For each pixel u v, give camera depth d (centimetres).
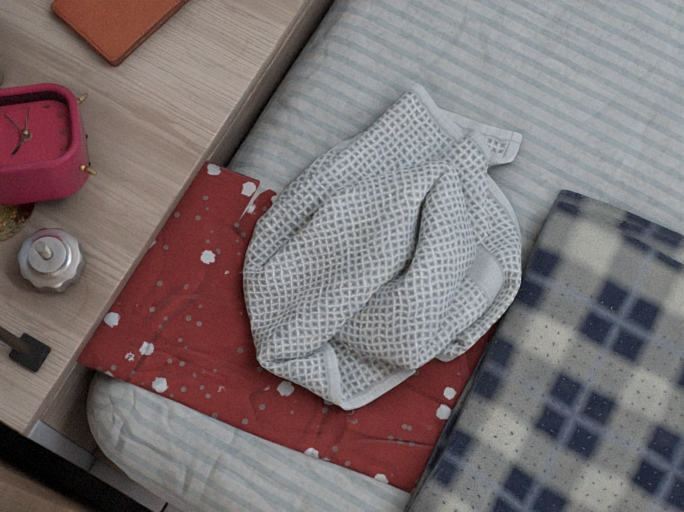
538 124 118.6
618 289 112.3
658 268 112.6
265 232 114.5
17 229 115.0
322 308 110.0
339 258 111.4
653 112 118.6
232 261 115.8
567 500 108.0
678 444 109.0
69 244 112.4
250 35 119.5
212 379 113.1
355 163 114.8
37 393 111.3
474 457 108.0
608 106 118.8
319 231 111.5
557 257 113.1
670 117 118.5
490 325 111.4
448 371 112.9
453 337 110.7
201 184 117.9
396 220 110.1
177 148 116.8
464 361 113.1
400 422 111.8
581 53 120.3
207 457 111.5
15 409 111.0
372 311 110.1
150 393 113.0
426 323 108.5
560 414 109.7
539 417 109.5
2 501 87.3
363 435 111.5
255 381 113.0
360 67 120.4
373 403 112.3
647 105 118.8
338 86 120.0
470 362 113.0
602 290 112.3
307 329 110.1
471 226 113.9
